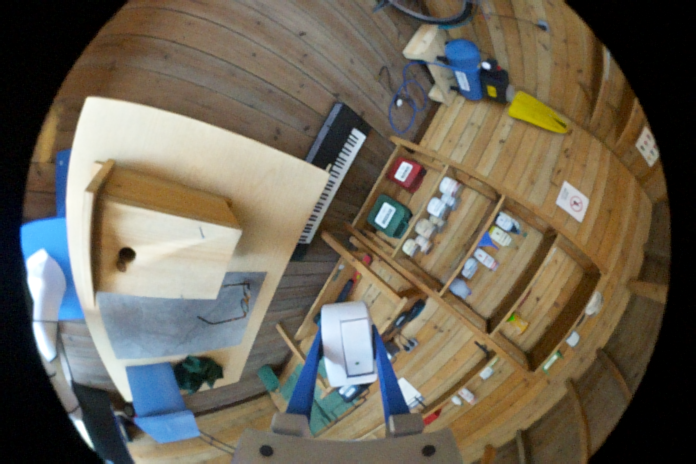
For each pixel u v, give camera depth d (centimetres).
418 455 5.8
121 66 28.1
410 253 148.0
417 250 149.6
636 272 46.9
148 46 31.5
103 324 27.4
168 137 25.4
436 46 99.9
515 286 123.3
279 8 55.5
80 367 48.4
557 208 105.2
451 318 150.3
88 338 59.5
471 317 140.9
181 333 48.1
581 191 90.7
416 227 145.6
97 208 13.6
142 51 31.0
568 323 78.8
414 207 176.3
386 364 13.0
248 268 54.5
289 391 253.4
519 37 60.1
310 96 98.8
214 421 200.8
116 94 34.6
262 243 53.3
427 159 170.7
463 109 149.8
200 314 50.2
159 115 22.1
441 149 163.1
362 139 133.1
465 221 149.9
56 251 16.2
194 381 58.7
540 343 100.8
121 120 17.1
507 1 35.0
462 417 129.0
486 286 136.7
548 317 104.7
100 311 26.0
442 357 150.1
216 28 47.3
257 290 61.1
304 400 10.0
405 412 9.0
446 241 158.3
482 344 132.7
